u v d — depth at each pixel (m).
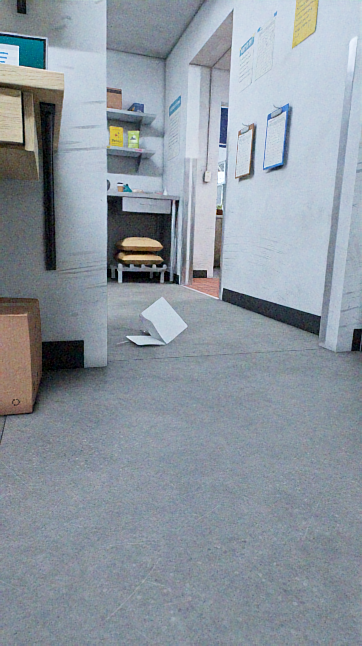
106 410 1.067
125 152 4.356
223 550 0.595
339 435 0.971
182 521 0.654
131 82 4.411
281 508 0.695
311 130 2.060
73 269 1.337
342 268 1.684
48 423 0.981
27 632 0.462
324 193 1.978
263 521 0.660
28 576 0.538
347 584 0.543
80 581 0.533
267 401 1.166
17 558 0.567
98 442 0.898
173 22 3.710
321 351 1.740
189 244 4.113
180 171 4.090
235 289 2.956
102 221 1.335
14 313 0.988
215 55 4.336
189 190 4.004
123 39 4.058
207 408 1.102
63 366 1.384
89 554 0.579
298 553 0.594
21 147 0.762
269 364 1.526
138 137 4.351
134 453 0.857
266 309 2.528
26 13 1.158
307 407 1.132
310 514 0.682
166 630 0.470
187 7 3.465
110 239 4.672
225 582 0.539
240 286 2.877
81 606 0.497
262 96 2.513
